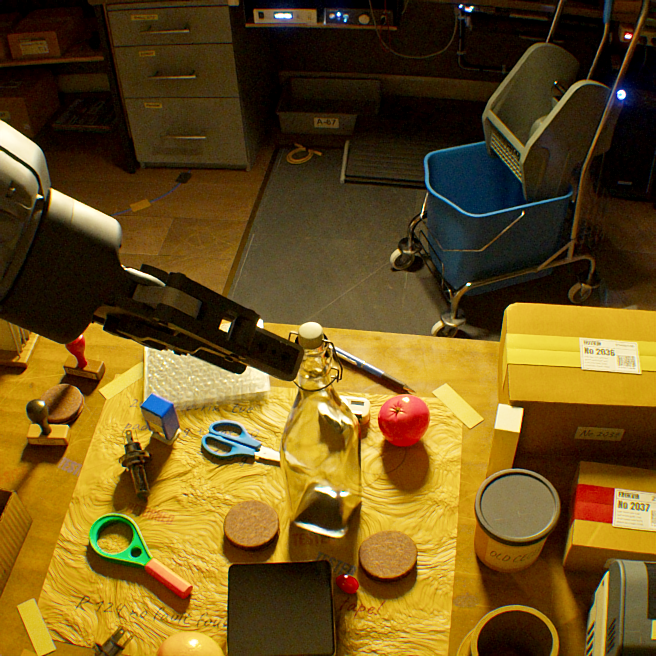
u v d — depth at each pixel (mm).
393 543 908
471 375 1090
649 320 998
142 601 881
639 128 2479
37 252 391
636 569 721
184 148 2845
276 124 3111
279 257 2574
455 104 3164
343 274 2506
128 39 2541
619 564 732
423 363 1109
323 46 3124
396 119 2883
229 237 2654
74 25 2924
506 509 850
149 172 2940
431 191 2102
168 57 2576
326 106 3179
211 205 2777
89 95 3397
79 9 2934
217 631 854
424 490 970
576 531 852
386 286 2462
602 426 940
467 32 2972
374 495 969
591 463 912
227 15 2434
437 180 2292
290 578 843
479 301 2399
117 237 423
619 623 679
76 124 3169
